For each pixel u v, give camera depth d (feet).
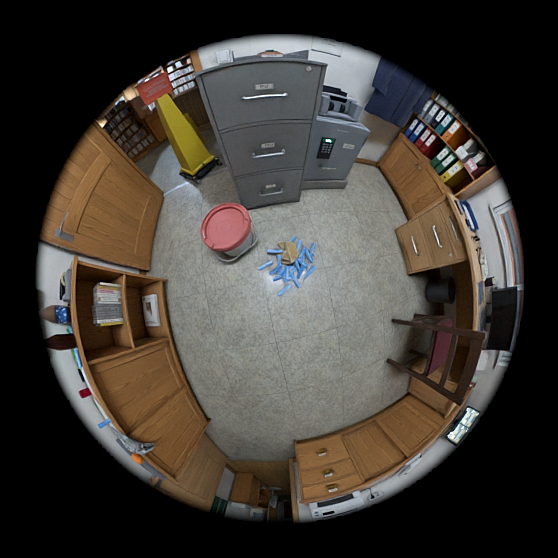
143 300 2.691
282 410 2.786
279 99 0.761
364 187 3.607
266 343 3.037
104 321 1.041
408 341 3.008
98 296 0.999
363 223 3.422
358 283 3.217
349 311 3.135
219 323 3.078
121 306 1.569
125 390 0.857
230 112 0.846
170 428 1.203
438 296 2.548
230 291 3.171
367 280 3.228
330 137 1.768
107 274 1.309
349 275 3.238
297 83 0.490
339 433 2.389
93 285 1.153
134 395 0.991
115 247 1.782
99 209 1.008
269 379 2.920
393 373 2.882
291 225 3.374
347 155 2.248
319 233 3.357
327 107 1.142
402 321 2.656
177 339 2.995
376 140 2.473
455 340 0.936
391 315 3.117
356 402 2.786
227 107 0.751
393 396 2.743
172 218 3.417
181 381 2.543
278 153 1.714
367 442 1.597
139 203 2.405
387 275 3.250
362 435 1.976
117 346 1.405
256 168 2.075
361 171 3.718
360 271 3.254
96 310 0.898
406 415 1.733
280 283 3.203
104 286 1.180
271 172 2.257
